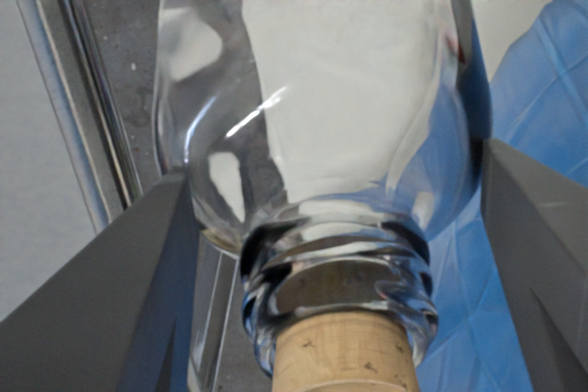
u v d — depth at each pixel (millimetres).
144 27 1120
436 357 256
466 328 249
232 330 1358
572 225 117
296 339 119
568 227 117
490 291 245
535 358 128
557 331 123
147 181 1230
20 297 323
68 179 298
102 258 117
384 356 116
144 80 1156
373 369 115
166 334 120
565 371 121
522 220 126
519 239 128
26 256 314
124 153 514
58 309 109
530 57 263
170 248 123
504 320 238
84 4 474
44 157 294
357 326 118
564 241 114
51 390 98
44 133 290
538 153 246
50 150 293
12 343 104
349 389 114
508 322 236
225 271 681
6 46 275
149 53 1138
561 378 121
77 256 118
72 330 106
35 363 101
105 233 122
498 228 135
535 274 124
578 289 111
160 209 126
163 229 122
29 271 317
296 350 118
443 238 270
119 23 1118
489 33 306
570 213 119
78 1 470
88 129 298
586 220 118
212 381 620
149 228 123
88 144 297
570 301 114
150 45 1132
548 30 260
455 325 252
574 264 111
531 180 127
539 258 122
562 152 240
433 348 258
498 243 136
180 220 129
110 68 1148
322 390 114
